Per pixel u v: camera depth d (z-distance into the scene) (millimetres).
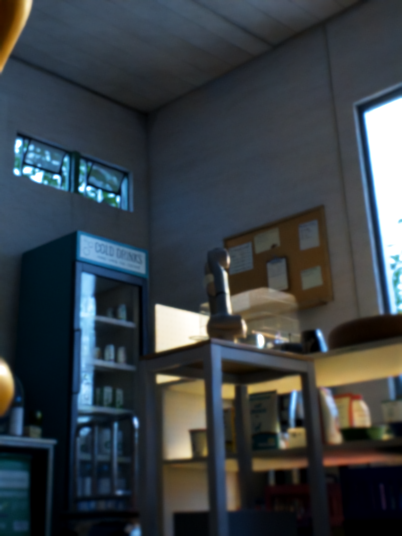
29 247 5501
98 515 3556
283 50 5773
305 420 2529
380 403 4445
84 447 4934
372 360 2702
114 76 6203
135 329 5144
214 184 5926
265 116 5725
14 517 4226
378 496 2398
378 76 5075
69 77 6215
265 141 5657
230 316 2631
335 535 2546
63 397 4609
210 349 2337
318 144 5289
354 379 3035
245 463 2678
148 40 5752
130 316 5216
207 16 5487
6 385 996
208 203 5918
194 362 2420
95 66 6070
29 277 5220
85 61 6005
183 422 3248
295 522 2397
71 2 5339
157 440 3127
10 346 5152
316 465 2454
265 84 5815
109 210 6124
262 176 5586
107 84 6313
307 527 2846
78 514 3697
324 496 2430
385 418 4083
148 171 6552
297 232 5201
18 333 5136
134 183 6404
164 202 6294
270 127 5659
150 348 5954
